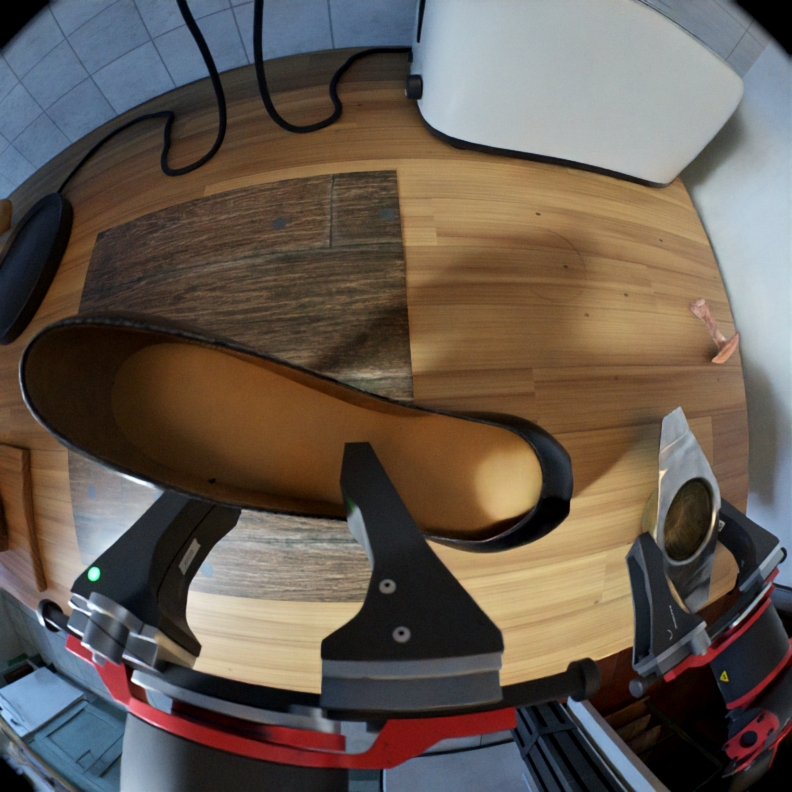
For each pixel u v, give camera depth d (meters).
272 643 0.192
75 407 0.079
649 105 0.133
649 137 0.167
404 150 0.233
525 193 0.231
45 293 0.214
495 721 0.055
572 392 0.214
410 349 0.214
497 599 0.199
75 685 0.887
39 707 0.436
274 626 0.194
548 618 0.197
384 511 0.104
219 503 0.085
